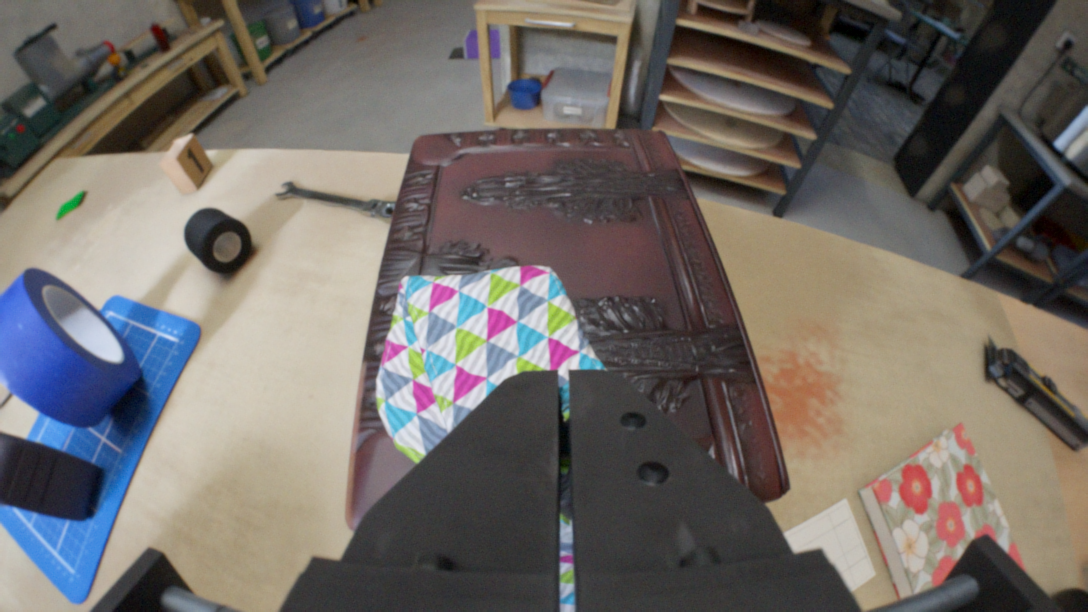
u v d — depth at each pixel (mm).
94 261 291
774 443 167
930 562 168
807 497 211
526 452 78
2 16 660
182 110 1849
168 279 280
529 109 1584
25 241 311
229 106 1977
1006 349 249
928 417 238
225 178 355
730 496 63
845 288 300
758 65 1135
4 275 278
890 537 182
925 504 188
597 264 218
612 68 1632
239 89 1968
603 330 195
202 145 1737
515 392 101
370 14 2819
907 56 2300
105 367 176
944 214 1669
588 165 263
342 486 207
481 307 182
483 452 78
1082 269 1062
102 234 313
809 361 262
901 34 3452
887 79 2804
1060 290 1190
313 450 216
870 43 825
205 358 242
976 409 241
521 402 97
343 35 2532
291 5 2164
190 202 335
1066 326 300
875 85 2622
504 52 1650
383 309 197
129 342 240
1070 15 669
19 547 140
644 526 58
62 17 925
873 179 1746
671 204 246
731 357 190
